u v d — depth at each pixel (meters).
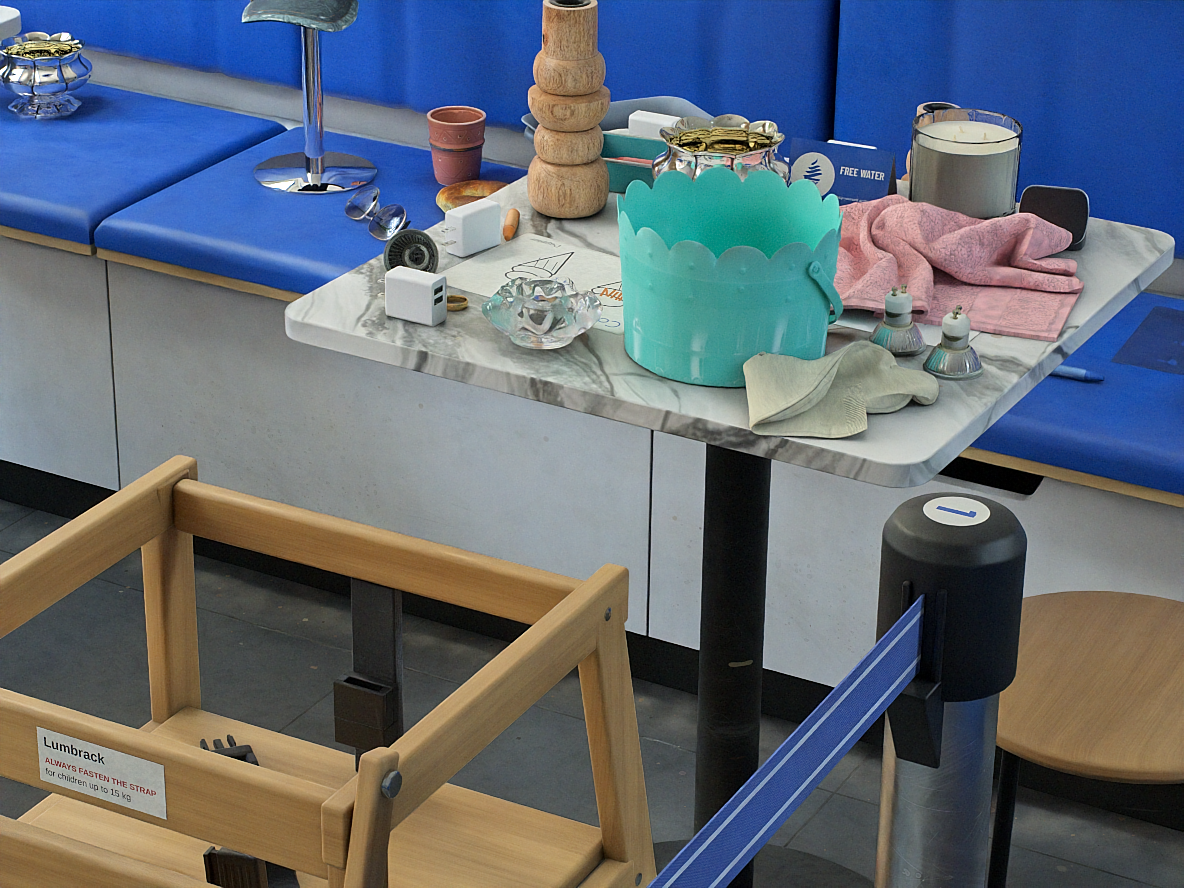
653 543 3.266
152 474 2.182
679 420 2.295
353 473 3.446
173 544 2.210
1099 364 3.083
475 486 3.362
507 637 3.487
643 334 2.354
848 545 3.139
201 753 1.827
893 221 2.549
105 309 3.545
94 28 3.953
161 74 3.999
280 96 3.912
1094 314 2.496
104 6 3.930
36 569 2.053
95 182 3.573
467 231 2.586
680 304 2.312
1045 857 3.073
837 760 1.518
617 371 2.365
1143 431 2.934
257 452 3.508
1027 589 3.048
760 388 2.284
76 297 3.562
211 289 3.450
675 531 3.245
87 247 3.493
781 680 3.310
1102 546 2.986
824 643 3.201
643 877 2.145
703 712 2.741
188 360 3.509
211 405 3.517
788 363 2.314
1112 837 3.111
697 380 2.337
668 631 3.301
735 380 2.333
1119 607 2.615
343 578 3.582
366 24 3.729
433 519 3.411
